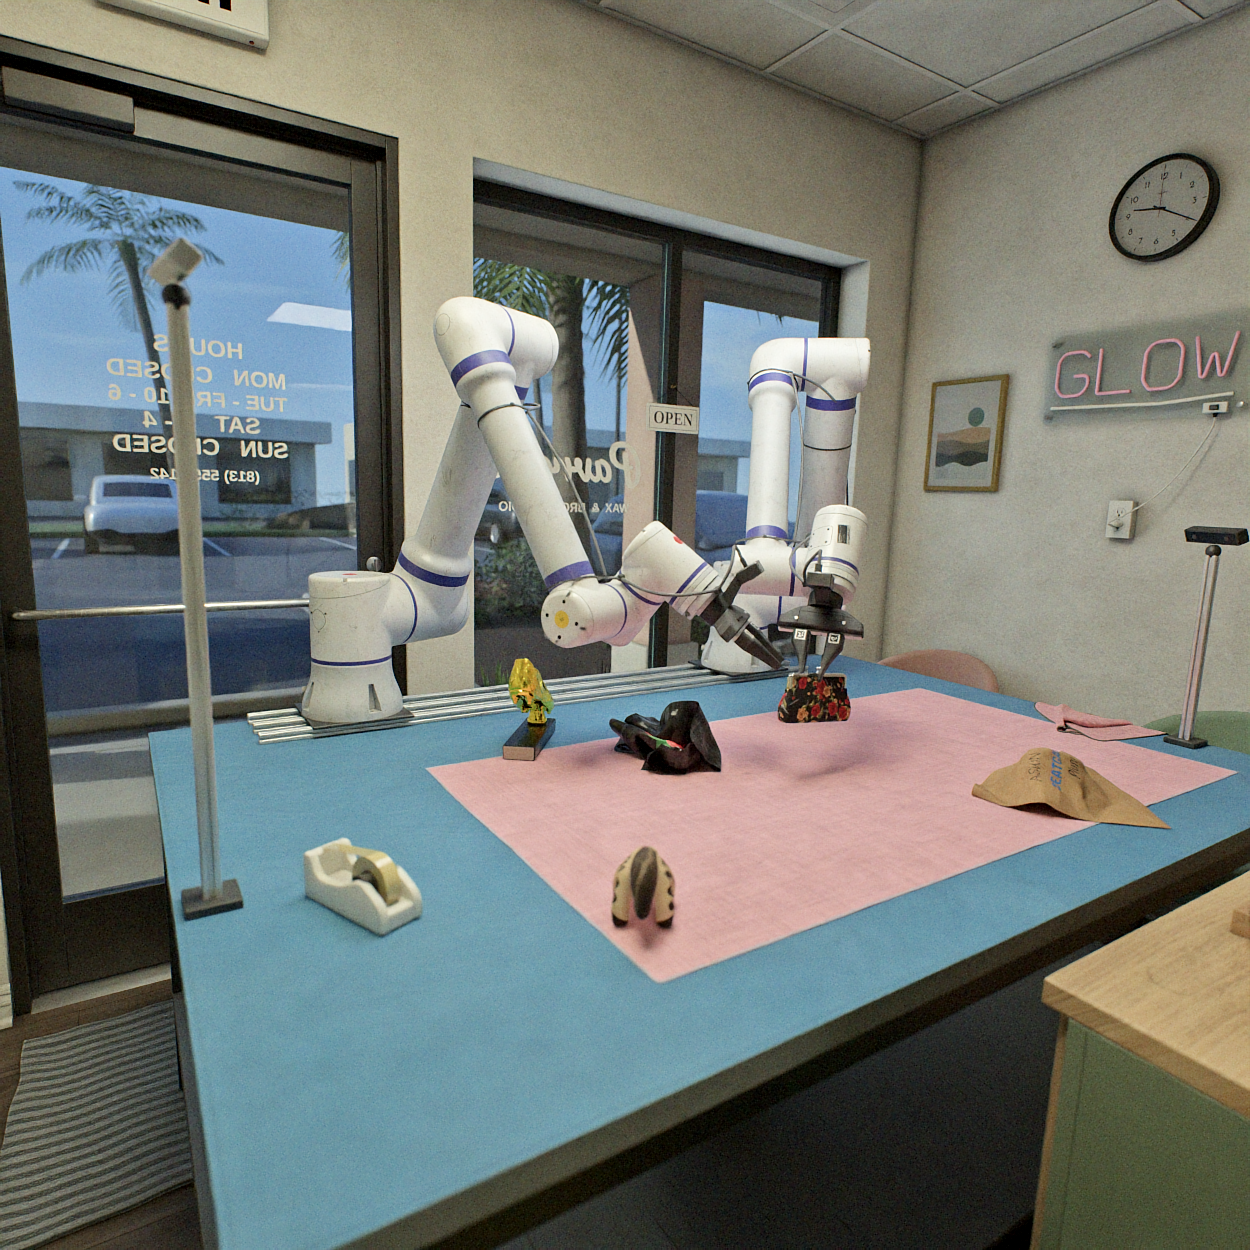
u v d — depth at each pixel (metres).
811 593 1.455
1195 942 0.933
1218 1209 0.728
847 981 0.828
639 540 1.405
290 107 1.894
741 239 2.762
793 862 1.090
